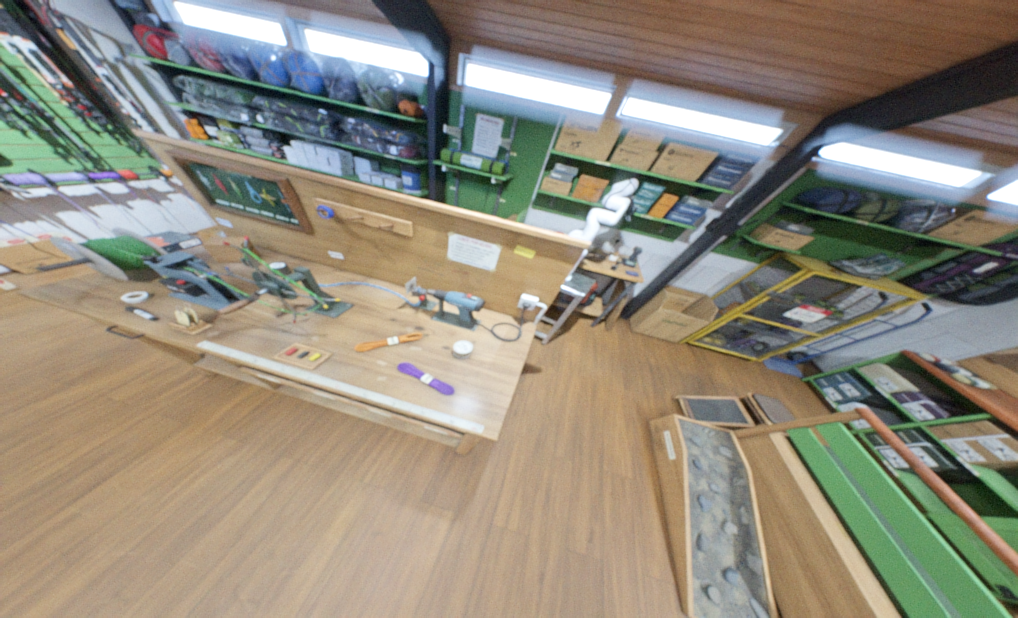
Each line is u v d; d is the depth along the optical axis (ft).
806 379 8.022
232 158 2.905
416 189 6.936
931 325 6.908
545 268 3.048
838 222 5.770
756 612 3.431
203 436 4.050
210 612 2.772
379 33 5.241
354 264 3.962
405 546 3.461
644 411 6.036
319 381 2.534
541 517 4.000
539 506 4.113
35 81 5.201
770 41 3.366
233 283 3.450
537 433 5.108
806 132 4.807
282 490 3.697
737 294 7.799
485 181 7.090
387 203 2.889
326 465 4.037
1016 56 2.615
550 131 5.797
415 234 3.150
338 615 2.909
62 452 3.596
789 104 4.522
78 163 6.043
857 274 5.682
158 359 4.919
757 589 3.610
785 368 8.522
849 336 8.065
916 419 5.724
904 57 3.133
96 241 2.772
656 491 4.627
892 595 2.971
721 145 5.257
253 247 3.943
